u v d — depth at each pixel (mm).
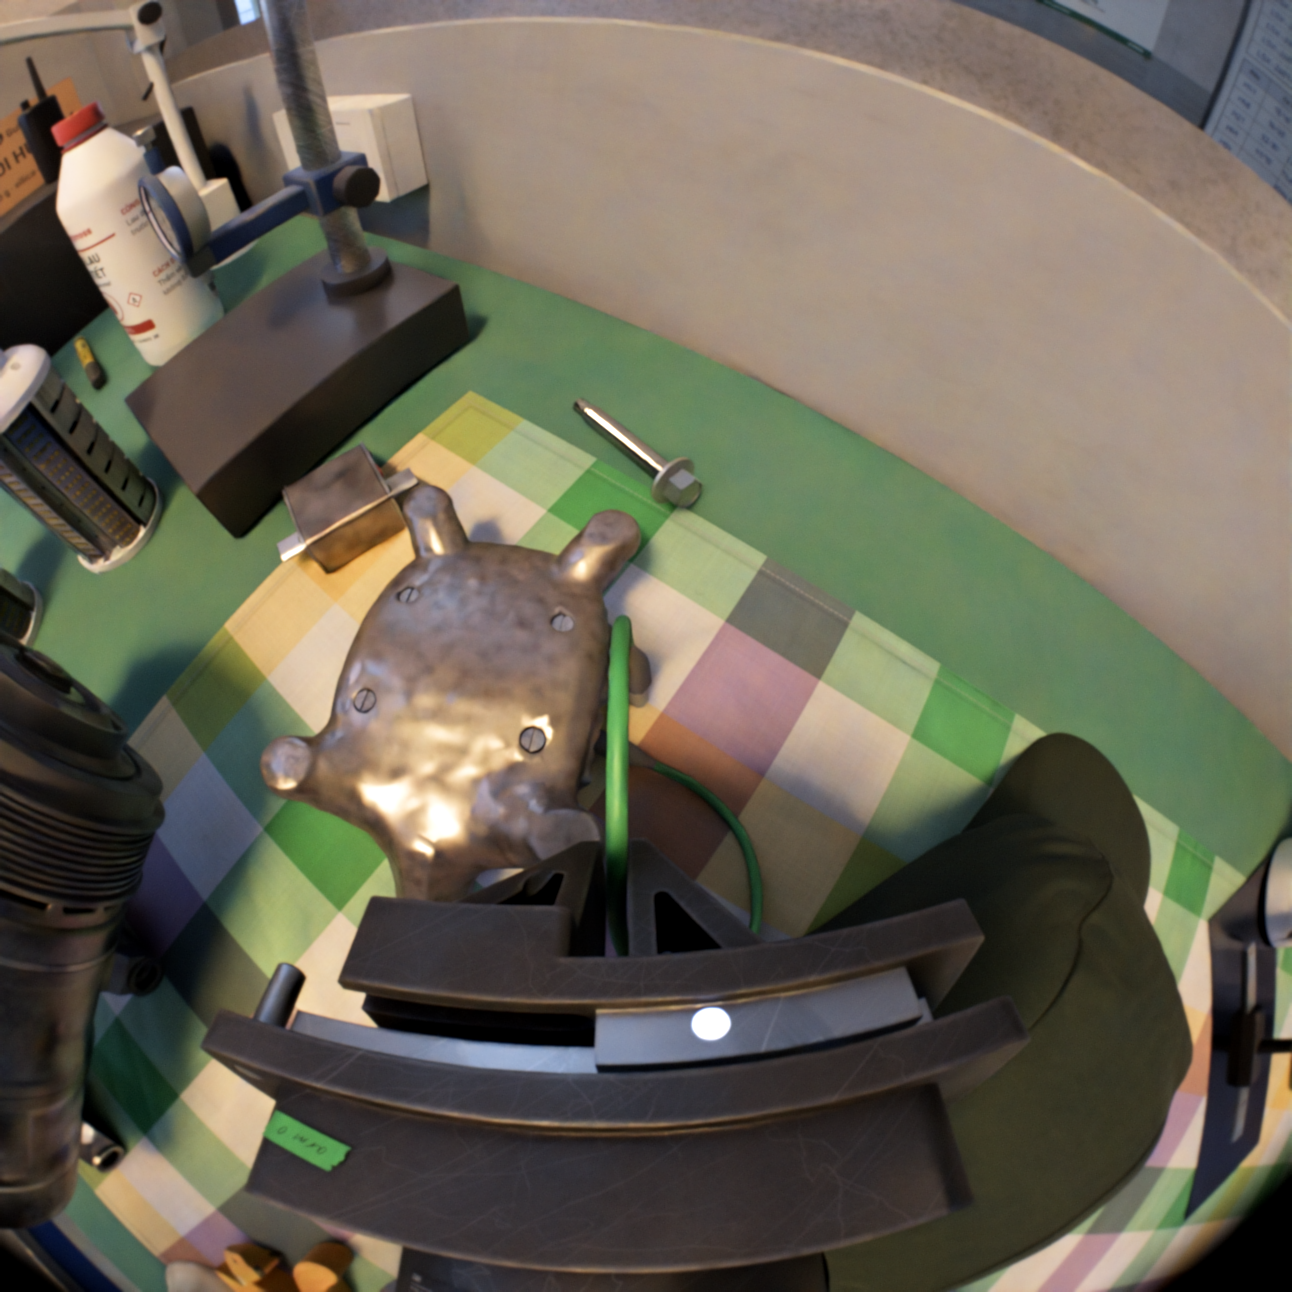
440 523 208
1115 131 127
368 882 190
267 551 270
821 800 210
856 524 282
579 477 294
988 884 117
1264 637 188
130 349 383
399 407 323
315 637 245
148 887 174
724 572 265
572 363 342
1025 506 287
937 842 197
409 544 272
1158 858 174
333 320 296
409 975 56
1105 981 74
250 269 436
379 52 289
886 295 256
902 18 152
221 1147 107
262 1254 68
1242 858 159
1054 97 137
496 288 389
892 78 170
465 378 335
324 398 275
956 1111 68
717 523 281
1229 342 133
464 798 149
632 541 205
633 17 221
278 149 451
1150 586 247
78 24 156
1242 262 117
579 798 212
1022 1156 53
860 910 157
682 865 198
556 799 146
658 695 235
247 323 302
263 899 181
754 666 241
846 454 307
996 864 127
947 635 249
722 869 197
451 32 253
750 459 303
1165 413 182
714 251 303
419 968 57
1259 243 103
